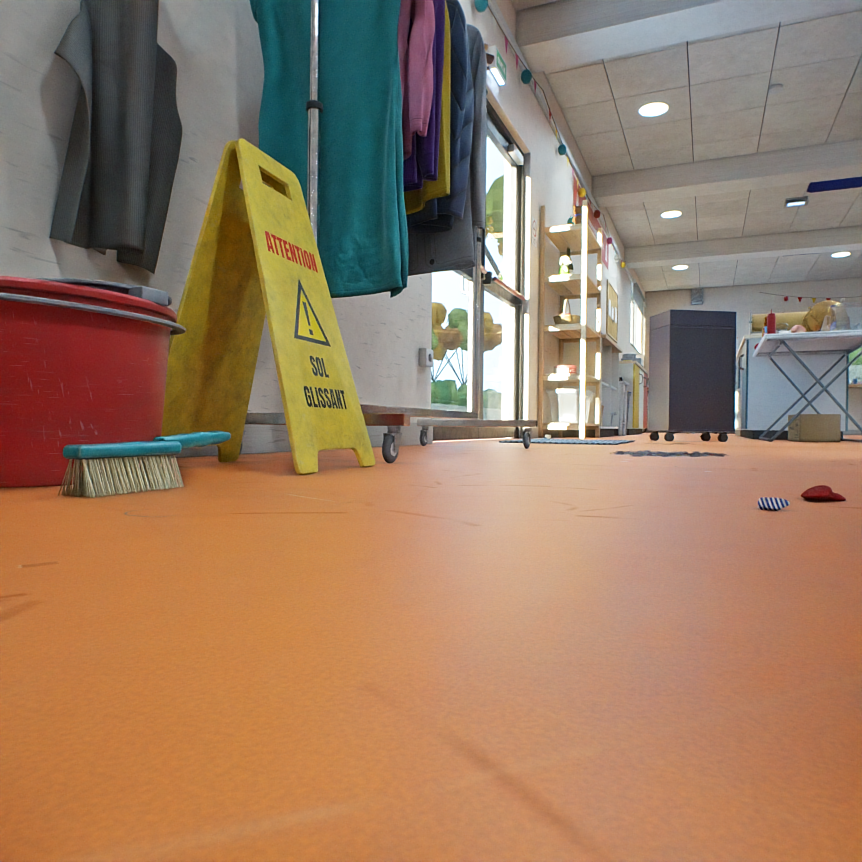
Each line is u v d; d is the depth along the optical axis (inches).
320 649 9.60
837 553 17.45
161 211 58.53
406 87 64.26
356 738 6.87
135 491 30.60
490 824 5.40
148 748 6.61
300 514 24.04
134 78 52.15
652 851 5.07
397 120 59.93
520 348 185.23
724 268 440.03
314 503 27.45
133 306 36.50
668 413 165.91
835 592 13.25
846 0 148.98
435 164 66.15
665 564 15.84
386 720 7.30
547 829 5.34
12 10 47.53
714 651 9.67
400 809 5.60
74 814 5.47
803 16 155.08
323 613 11.43
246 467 49.85
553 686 8.31
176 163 59.93
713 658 9.37
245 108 71.65
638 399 322.86
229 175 46.90
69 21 51.80
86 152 49.30
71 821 5.37
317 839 5.18
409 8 63.05
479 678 8.55
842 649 9.80
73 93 52.25
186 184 63.75
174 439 33.95
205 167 66.12
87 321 34.21
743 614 11.62
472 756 6.52
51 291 32.61
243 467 49.81
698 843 5.18
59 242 51.35
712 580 14.21
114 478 29.84
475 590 13.15
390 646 9.76
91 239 53.23
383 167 60.95
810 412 210.17
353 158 61.25
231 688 8.14
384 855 5.00
